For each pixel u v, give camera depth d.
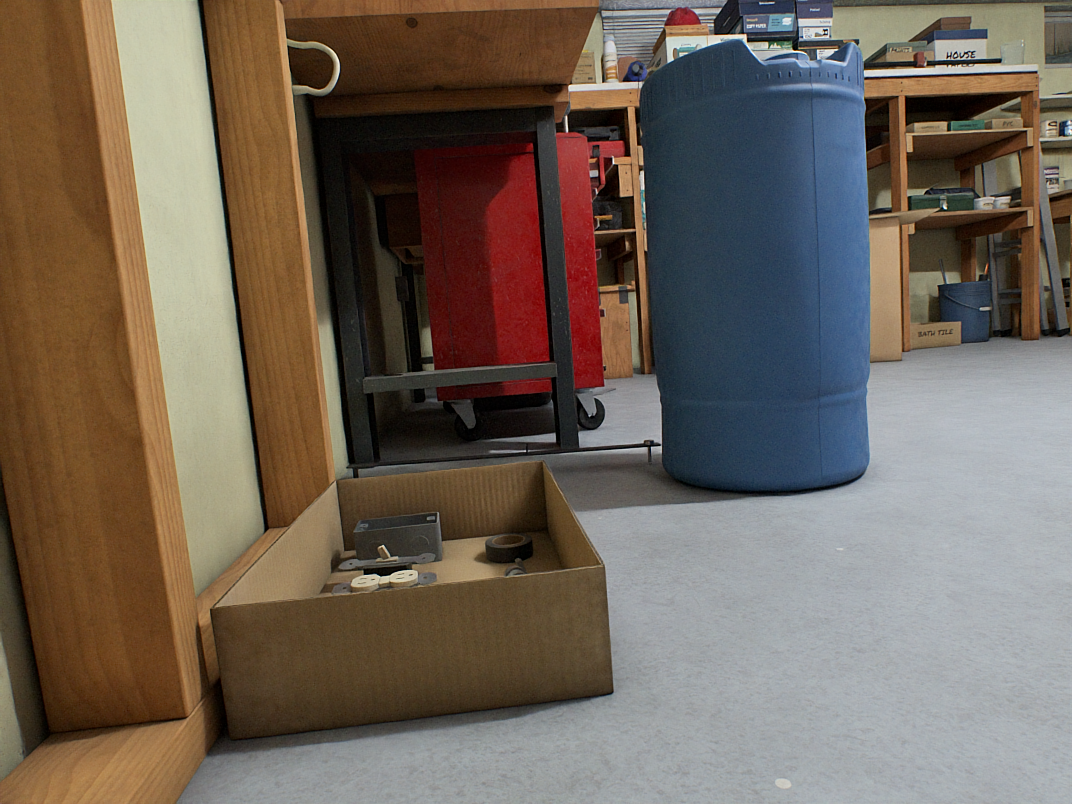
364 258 1.980
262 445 0.872
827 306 0.949
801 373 0.956
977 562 0.670
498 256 1.646
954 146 3.894
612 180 3.721
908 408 1.694
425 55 1.210
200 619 0.592
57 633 0.413
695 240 0.984
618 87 3.386
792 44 3.613
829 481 0.987
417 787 0.401
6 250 0.386
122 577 0.413
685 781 0.387
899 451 1.209
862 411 1.025
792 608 0.604
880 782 0.371
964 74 3.567
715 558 0.749
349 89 1.340
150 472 0.410
